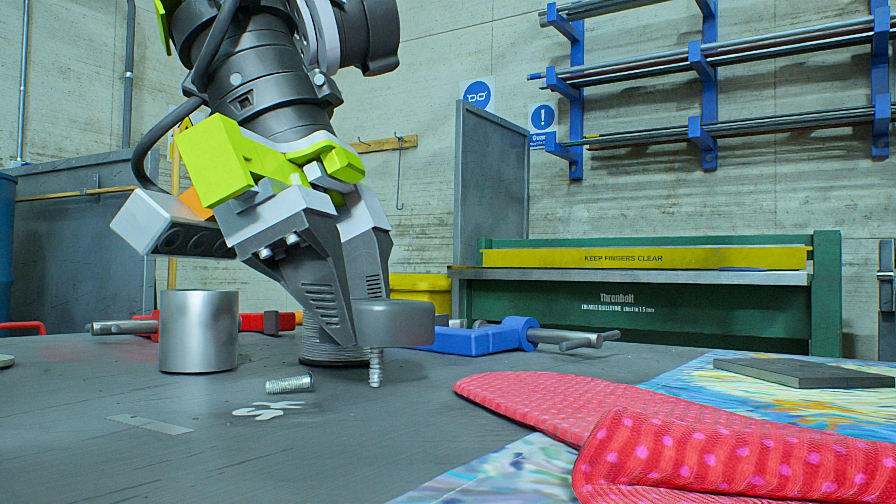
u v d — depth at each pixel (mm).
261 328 612
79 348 474
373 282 365
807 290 1819
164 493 167
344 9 351
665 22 2612
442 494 166
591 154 2759
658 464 152
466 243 2458
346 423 250
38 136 2610
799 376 344
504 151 2728
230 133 254
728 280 1767
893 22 1983
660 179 2594
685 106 2553
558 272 2043
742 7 2454
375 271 365
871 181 2202
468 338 464
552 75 2538
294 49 346
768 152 2381
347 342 300
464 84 3123
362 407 281
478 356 472
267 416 256
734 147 2447
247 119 319
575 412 248
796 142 2332
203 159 252
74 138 2730
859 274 2207
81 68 2756
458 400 302
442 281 2410
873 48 2092
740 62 2357
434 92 3229
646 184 2624
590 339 468
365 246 367
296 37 372
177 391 311
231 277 3409
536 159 2901
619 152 2692
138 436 225
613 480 159
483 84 3064
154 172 1661
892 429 248
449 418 263
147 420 248
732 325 1922
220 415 260
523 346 504
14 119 2536
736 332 1915
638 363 450
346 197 370
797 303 1831
